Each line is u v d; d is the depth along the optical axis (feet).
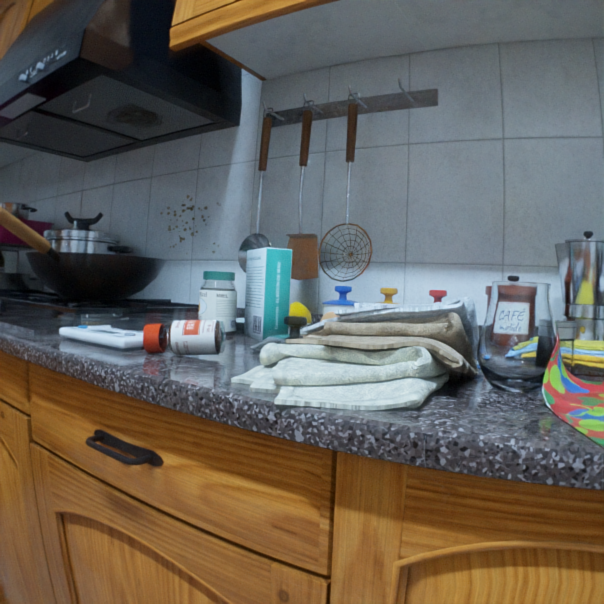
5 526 2.333
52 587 2.044
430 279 3.058
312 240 3.241
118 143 4.261
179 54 3.133
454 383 1.614
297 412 1.202
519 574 0.999
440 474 1.090
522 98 2.780
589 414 1.140
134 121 3.645
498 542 1.013
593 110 2.569
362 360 1.455
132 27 2.708
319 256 3.133
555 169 2.692
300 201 3.209
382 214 3.221
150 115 3.523
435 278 3.043
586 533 0.918
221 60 3.586
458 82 2.977
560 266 2.421
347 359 1.480
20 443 2.095
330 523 1.247
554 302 2.692
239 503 1.372
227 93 3.642
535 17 2.437
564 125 2.659
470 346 1.668
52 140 4.010
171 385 1.417
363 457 1.185
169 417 1.530
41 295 3.724
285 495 1.294
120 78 2.751
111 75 2.690
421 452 1.044
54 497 1.932
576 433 0.987
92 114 3.409
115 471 1.669
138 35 2.761
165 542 1.541
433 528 1.091
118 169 4.593
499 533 1.014
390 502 1.147
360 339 1.524
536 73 2.732
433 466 1.032
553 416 1.149
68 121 3.492
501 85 2.842
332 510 1.248
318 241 3.445
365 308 1.638
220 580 1.416
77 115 3.400
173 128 3.882
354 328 1.561
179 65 3.133
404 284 3.140
